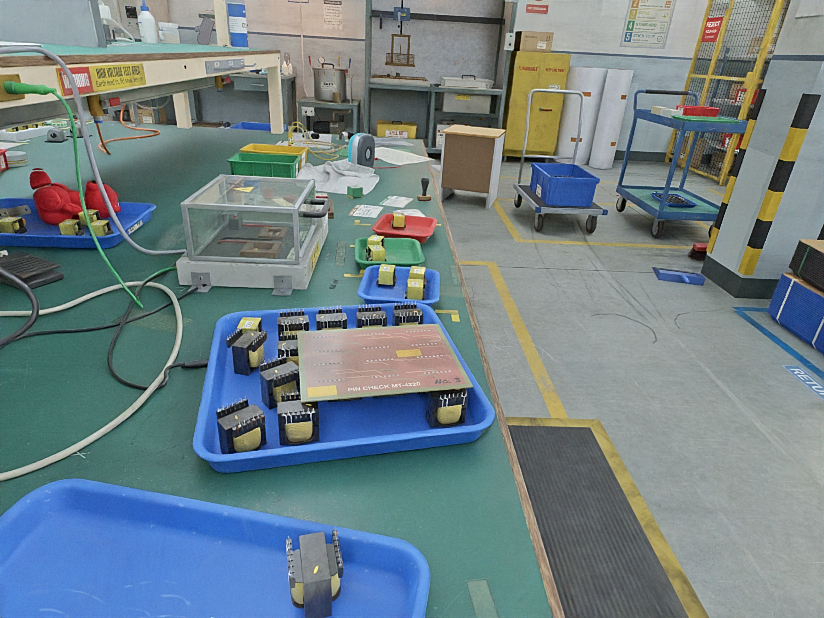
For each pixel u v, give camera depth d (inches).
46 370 26.28
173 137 86.56
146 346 28.75
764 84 107.96
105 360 27.34
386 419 24.04
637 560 52.61
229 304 33.79
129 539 17.71
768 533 56.95
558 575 50.59
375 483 20.65
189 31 233.36
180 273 35.51
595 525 56.21
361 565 17.09
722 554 54.14
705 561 53.25
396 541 16.90
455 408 23.08
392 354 25.18
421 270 36.88
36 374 25.94
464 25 233.42
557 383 80.44
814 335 94.24
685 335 97.07
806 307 96.21
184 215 33.92
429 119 249.35
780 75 103.70
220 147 81.25
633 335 95.93
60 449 21.45
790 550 55.15
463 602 16.44
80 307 32.35
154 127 94.36
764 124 107.40
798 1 100.15
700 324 101.52
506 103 236.81
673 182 220.96
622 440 69.26
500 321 98.02
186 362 26.92
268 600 16.04
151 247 41.98
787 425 74.30
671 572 51.64
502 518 19.46
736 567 52.86
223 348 27.77
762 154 107.57
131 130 90.10
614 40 239.76
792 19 101.39
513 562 17.81
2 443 21.61
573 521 56.52
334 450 21.18
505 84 220.89
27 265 34.85
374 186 64.40
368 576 16.92
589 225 149.13
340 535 17.04
